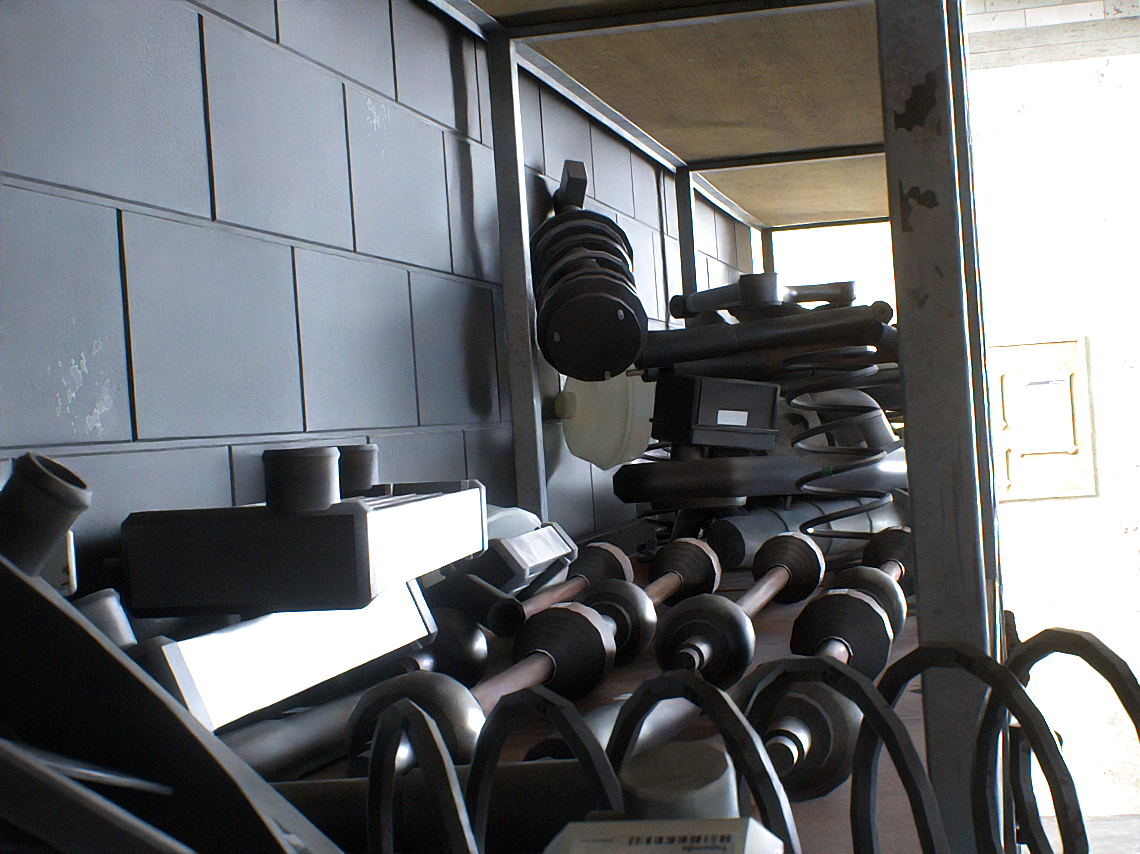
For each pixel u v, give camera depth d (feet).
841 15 9.037
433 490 6.124
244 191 6.071
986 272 23.766
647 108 11.346
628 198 12.687
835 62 10.259
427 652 5.729
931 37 3.177
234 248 5.957
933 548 3.191
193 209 5.676
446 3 8.138
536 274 9.278
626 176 12.669
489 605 5.789
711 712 2.534
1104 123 23.437
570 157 10.972
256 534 4.452
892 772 4.234
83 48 5.043
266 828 1.729
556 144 10.630
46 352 4.729
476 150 8.924
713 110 11.591
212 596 4.464
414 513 5.047
